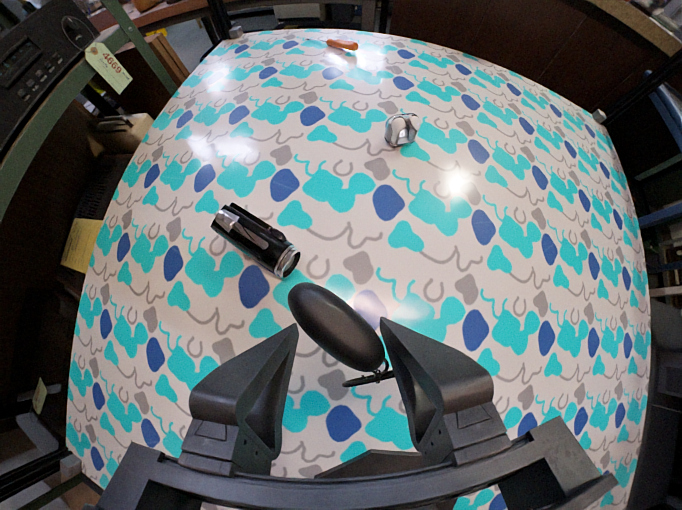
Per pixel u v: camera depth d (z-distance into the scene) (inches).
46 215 15.43
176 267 10.58
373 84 13.39
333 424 8.92
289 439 8.72
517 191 11.47
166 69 15.28
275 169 11.72
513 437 8.30
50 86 6.95
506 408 8.76
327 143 12.06
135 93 18.23
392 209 11.12
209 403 2.25
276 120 12.61
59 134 14.29
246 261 10.61
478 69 14.53
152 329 9.81
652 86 7.98
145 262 10.66
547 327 9.63
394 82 13.49
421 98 13.09
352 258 10.60
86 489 12.71
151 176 12.04
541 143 12.56
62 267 15.16
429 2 15.83
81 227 15.19
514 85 14.26
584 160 12.46
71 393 8.49
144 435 8.29
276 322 9.99
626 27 8.59
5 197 5.83
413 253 10.63
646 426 20.36
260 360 3.38
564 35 12.79
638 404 7.78
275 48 15.10
